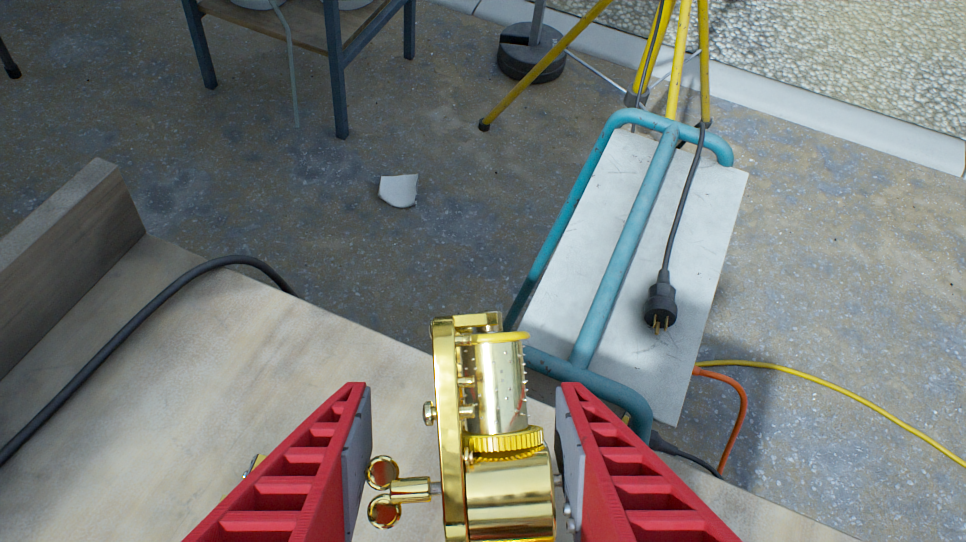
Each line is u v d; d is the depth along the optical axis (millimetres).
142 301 495
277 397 461
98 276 499
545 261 1260
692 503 108
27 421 438
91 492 416
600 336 750
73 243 465
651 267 844
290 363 476
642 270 840
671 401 739
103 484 419
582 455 126
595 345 738
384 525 145
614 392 702
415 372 480
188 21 1743
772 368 1522
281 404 458
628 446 130
